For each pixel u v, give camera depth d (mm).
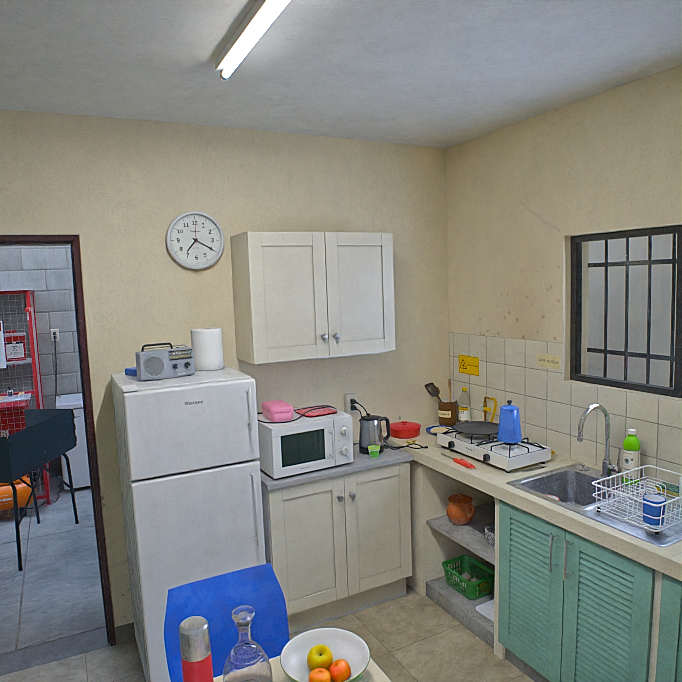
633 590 1935
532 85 2413
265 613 1994
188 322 2892
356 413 3403
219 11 1664
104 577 2781
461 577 3014
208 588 1934
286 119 2815
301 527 2822
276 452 2729
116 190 2682
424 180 3508
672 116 2233
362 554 3006
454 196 3523
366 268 3022
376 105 2641
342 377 3339
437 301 3623
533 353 3034
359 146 3277
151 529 2246
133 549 2385
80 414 5055
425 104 2648
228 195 2939
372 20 1765
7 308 5227
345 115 2785
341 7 1672
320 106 2627
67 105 2435
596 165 2581
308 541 2847
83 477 5104
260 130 2991
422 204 3514
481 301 3378
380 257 3058
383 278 3068
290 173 3090
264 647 1978
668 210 2287
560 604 2247
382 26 1810
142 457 2210
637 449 2401
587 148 2616
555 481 2643
